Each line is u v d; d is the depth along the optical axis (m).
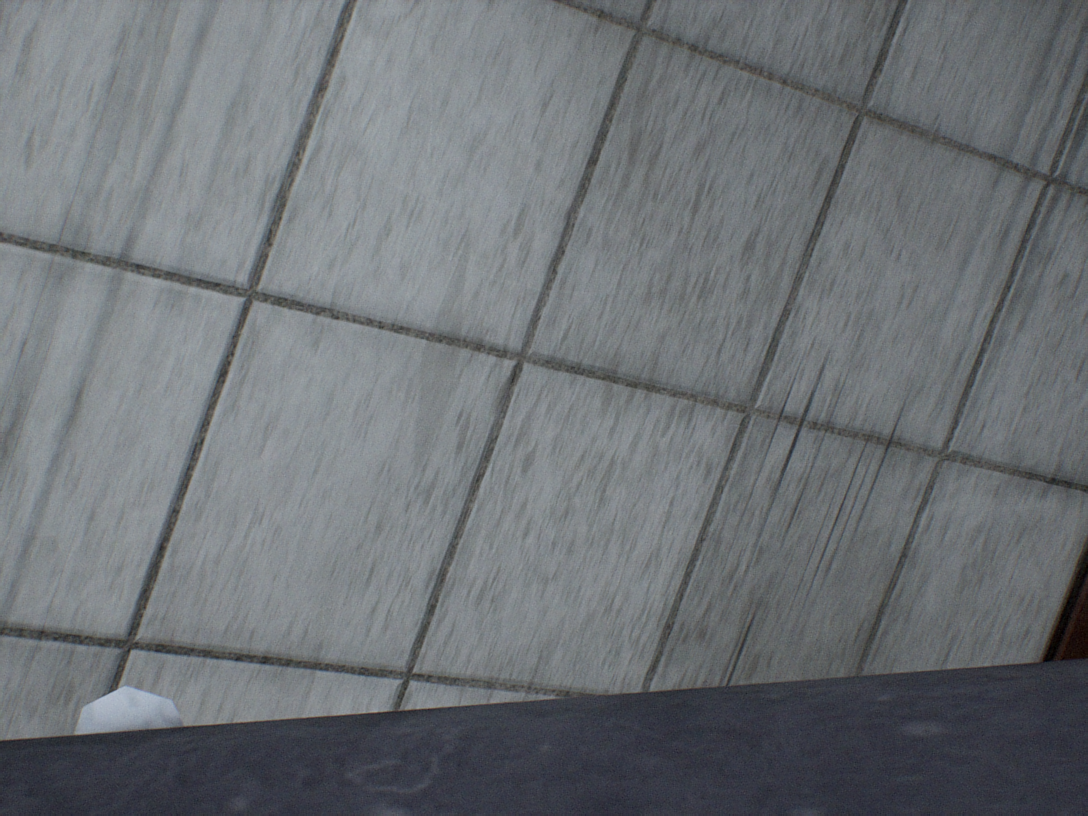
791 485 1.310
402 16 1.064
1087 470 1.463
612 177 1.165
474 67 1.096
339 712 1.168
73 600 1.057
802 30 1.209
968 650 1.448
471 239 1.126
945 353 1.351
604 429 1.214
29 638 1.049
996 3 1.287
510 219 1.136
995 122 1.316
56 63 0.972
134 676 1.089
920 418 1.356
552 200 1.147
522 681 1.235
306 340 1.088
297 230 1.066
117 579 1.067
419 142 1.091
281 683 1.141
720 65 1.184
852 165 1.261
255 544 1.106
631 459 1.232
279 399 1.089
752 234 1.233
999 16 1.292
